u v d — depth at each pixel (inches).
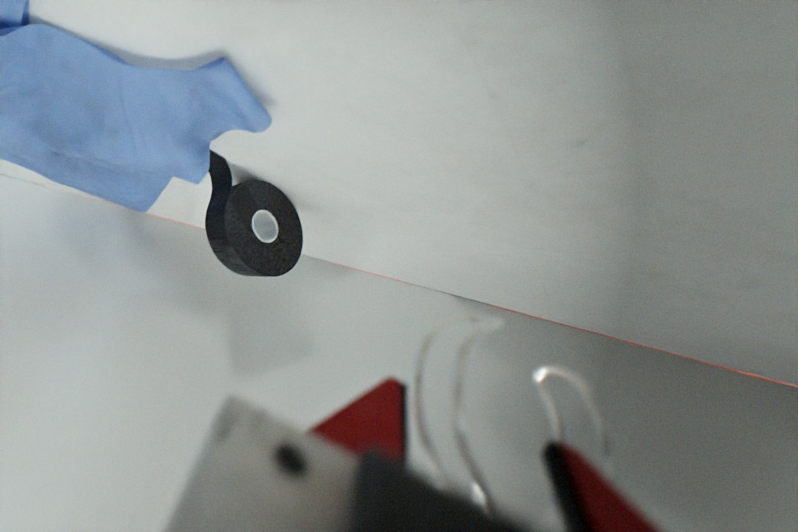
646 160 6.67
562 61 5.81
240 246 11.22
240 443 3.27
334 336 14.71
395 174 9.56
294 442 3.23
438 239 11.36
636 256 8.80
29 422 16.53
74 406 16.29
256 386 14.69
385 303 14.73
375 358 14.01
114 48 9.51
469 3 5.61
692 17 4.78
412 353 13.76
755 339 9.73
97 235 19.94
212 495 2.92
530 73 6.14
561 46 5.63
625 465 11.09
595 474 3.60
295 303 15.66
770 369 10.60
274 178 11.93
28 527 14.71
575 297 11.23
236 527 2.72
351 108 8.23
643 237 8.22
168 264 18.05
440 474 3.99
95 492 14.61
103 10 8.54
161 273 17.94
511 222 9.44
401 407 4.45
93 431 15.62
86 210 20.89
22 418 16.69
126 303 17.76
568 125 6.66
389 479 2.25
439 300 14.27
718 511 10.24
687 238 7.79
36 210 21.91
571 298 11.36
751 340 9.83
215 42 8.10
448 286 13.76
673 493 10.60
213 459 3.17
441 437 12.50
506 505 11.39
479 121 7.29
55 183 21.33
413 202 10.27
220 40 8.00
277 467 3.06
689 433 11.02
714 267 8.18
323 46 7.18
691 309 9.68
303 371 14.47
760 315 8.91
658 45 5.17
